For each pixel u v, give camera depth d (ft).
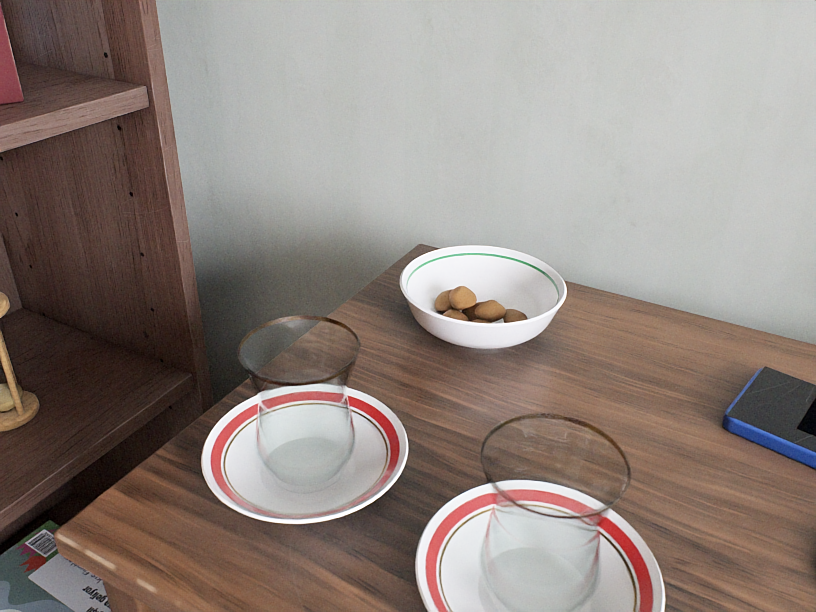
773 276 2.015
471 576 1.149
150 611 1.322
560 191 2.207
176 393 2.516
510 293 1.879
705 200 2.013
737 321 2.119
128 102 2.022
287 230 2.818
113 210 2.381
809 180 1.867
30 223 2.642
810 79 1.769
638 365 1.692
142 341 2.627
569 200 2.205
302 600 1.129
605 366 1.686
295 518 1.189
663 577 1.181
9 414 2.305
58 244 2.615
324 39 2.370
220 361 3.382
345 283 2.793
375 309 1.882
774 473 1.394
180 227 2.297
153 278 2.436
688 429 1.500
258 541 1.226
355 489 1.293
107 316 2.665
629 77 1.968
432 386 1.606
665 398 1.587
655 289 2.198
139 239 2.381
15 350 2.664
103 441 2.272
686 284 2.144
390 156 2.444
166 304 2.464
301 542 1.226
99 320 2.702
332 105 2.467
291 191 2.721
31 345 2.694
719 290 2.105
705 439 1.474
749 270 2.039
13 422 2.282
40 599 2.821
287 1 2.374
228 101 2.678
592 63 1.998
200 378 2.577
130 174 2.263
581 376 1.650
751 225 1.984
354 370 1.651
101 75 2.134
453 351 1.725
